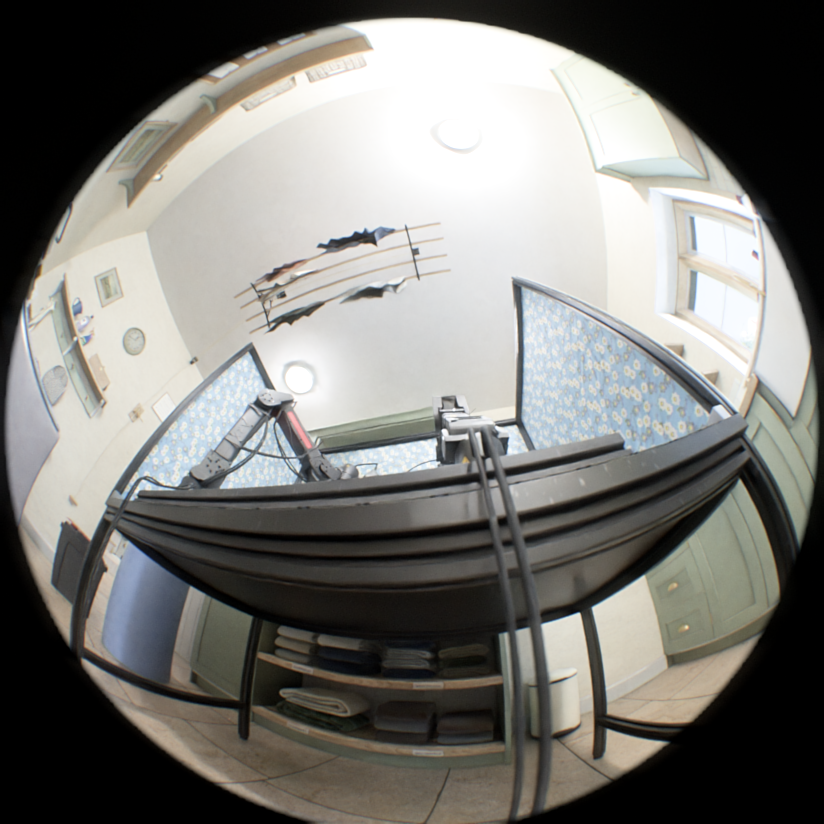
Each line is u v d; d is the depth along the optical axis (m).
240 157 0.874
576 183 1.072
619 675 0.531
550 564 0.138
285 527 0.187
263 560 0.174
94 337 0.738
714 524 0.451
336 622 0.585
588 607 0.514
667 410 0.297
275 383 2.356
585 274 1.605
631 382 0.398
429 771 0.257
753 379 0.236
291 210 1.339
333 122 0.832
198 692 0.412
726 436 0.120
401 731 0.504
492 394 2.437
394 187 1.289
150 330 1.466
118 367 1.113
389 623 0.514
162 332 1.634
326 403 2.518
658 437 0.331
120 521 0.240
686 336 0.897
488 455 0.238
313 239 1.526
